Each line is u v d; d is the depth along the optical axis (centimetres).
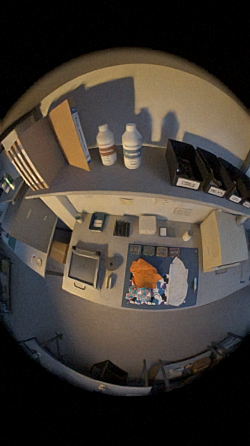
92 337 106.1
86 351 87.9
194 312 114.0
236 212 24.7
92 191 30.1
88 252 78.1
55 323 109.4
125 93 22.4
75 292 68.6
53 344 79.0
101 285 71.5
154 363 72.8
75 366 56.9
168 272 72.3
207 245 67.7
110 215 95.6
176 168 23.6
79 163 33.5
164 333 105.8
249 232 72.7
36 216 68.4
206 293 59.6
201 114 21.7
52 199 69.5
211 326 88.4
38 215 71.0
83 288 70.3
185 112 24.5
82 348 90.5
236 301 92.1
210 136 28.8
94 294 68.4
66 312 124.8
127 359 83.1
